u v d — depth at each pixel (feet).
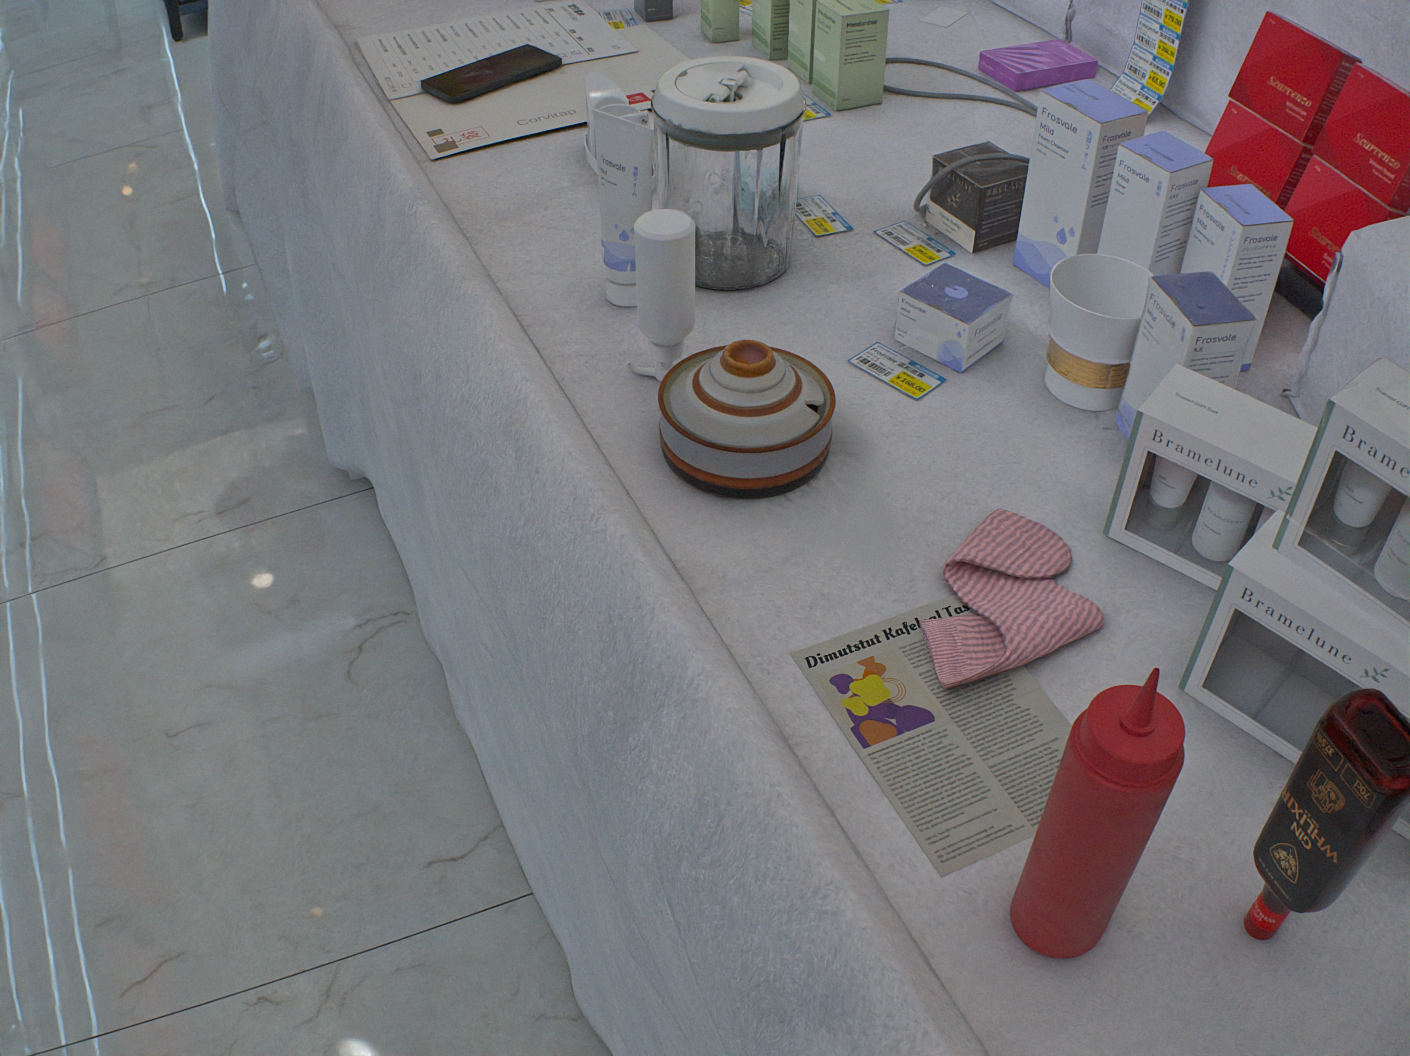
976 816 2.345
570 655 2.902
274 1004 4.637
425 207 3.783
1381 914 2.152
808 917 2.194
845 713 2.522
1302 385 3.198
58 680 5.776
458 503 3.506
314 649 5.931
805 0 4.396
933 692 2.557
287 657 5.894
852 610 2.719
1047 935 2.085
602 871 3.228
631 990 3.387
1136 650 2.631
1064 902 2.003
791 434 2.891
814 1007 2.162
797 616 2.708
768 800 2.309
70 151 9.874
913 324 3.329
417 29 5.039
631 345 3.396
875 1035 2.037
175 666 5.849
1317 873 1.885
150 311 8.013
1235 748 2.442
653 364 3.336
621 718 2.711
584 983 4.300
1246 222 2.972
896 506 2.947
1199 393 2.669
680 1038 2.990
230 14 6.664
